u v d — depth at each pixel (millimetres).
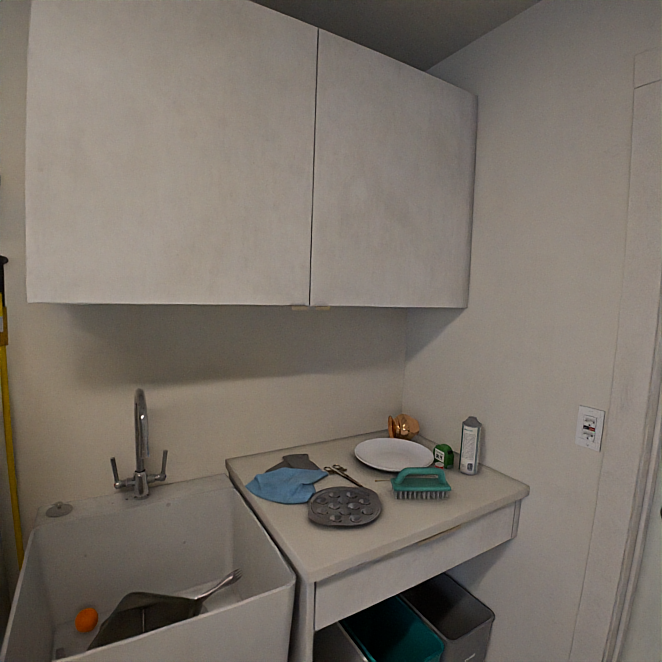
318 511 1034
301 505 1068
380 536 938
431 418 1589
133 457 1197
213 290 949
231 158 937
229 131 927
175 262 898
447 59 1458
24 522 1058
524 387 1228
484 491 1171
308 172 1043
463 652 1228
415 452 1425
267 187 990
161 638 694
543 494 1173
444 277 1339
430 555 1036
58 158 759
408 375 1705
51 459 1082
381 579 952
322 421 1539
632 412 947
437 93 1244
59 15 727
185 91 867
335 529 962
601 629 998
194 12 855
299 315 1441
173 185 877
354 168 1114
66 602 1013
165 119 853
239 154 945
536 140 1166
